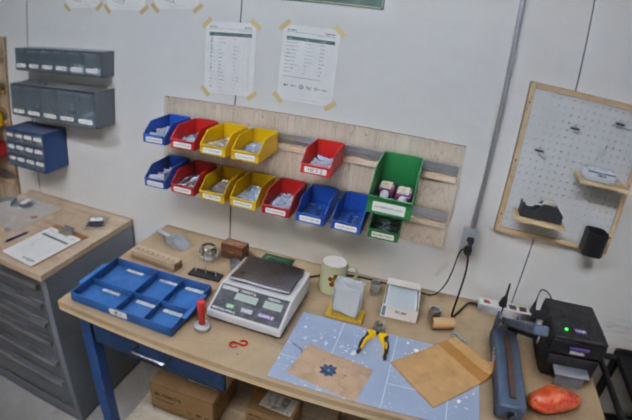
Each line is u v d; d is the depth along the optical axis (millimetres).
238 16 1564
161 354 1365
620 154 1332
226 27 1589
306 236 1815
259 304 1416
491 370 1287
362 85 1534
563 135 1371
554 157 1405
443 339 1452
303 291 1546
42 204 2052
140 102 1813
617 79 1274
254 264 1573
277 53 1575
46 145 1886
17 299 1668
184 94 1741
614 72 1270
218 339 1332
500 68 1381
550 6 1261
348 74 1533
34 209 1990
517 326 1216
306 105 1617
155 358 1383
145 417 1768
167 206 1967
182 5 1603
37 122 2034
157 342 1280
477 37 1366
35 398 1933
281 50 1566
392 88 1508
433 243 1650
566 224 1471
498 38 1348
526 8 1287
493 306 1606
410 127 1540
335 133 1605
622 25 1209
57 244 1728
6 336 1793
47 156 1907
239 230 1898
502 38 1344
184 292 1527
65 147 2012
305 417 1907
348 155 1621
